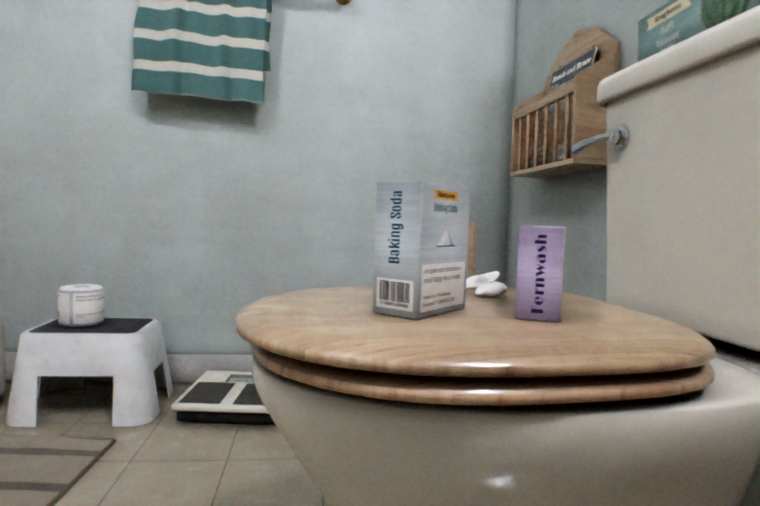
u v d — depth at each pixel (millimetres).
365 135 1547
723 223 520
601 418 350
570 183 1239
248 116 1489
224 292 1507
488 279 586
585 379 352
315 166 1528
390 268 436
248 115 1488
